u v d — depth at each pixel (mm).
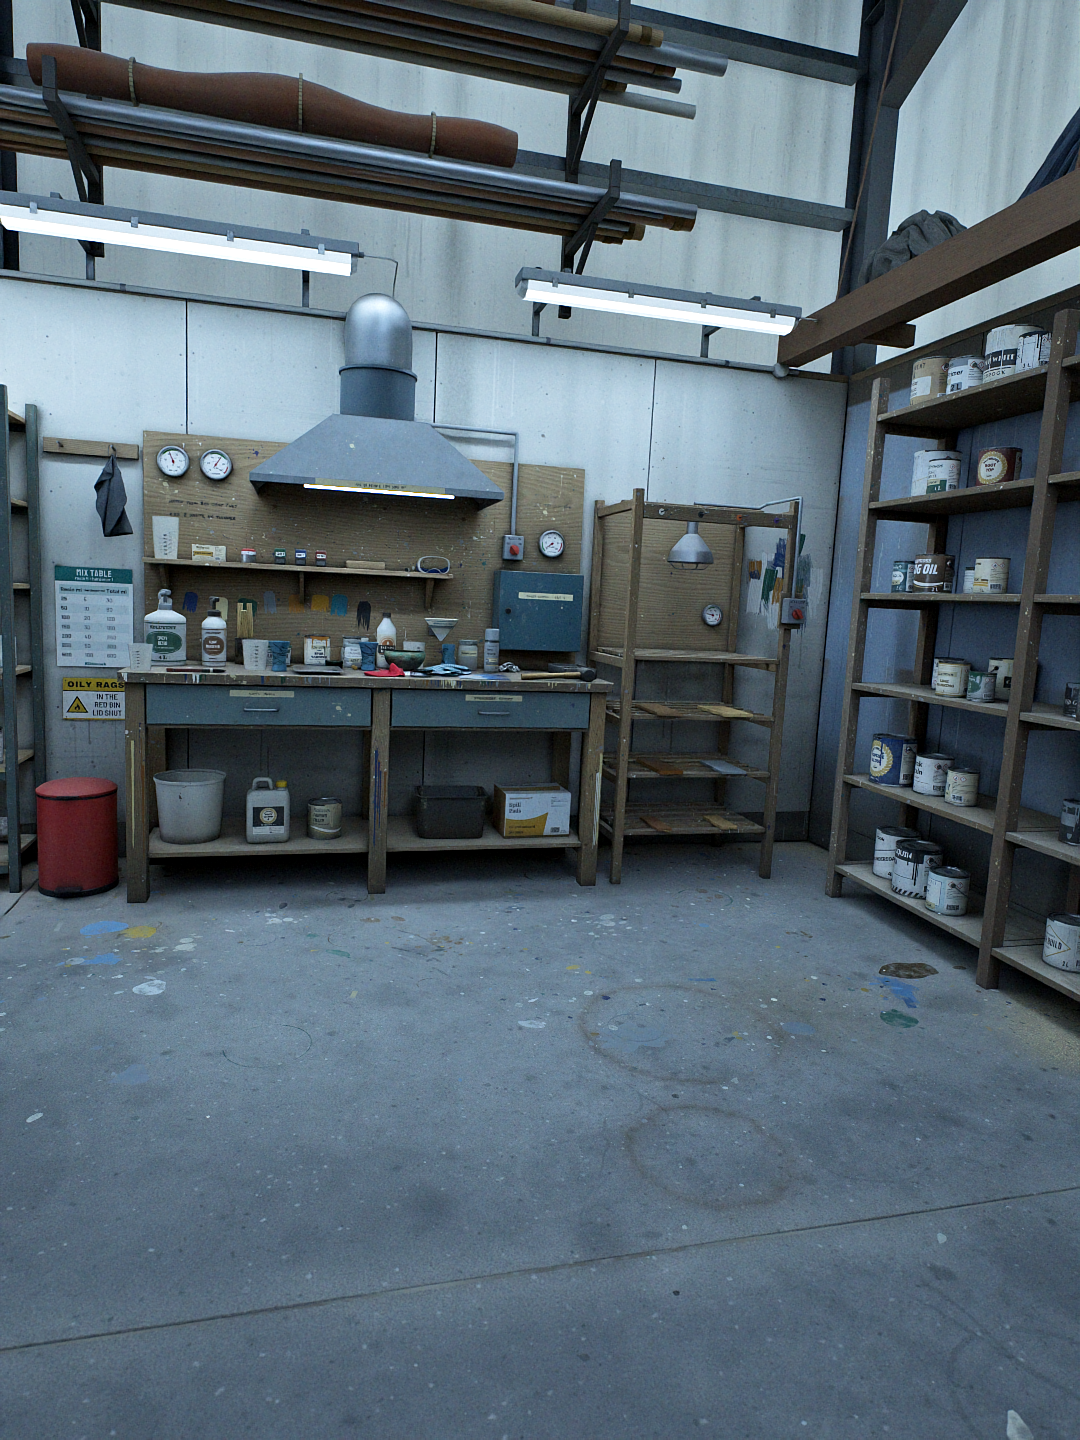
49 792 3379
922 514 3727
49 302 3559
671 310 3721
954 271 3150
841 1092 2302
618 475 4245
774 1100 2250
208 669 3361
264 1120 2061
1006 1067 2473
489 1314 1536
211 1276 1590
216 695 3367
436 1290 1583
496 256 4190
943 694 3289
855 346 4473
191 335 3703
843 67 4333
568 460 4174
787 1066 2421
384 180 3491
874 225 4409
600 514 4154
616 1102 2206
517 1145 2014
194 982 2755
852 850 4394
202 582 3824
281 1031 2477
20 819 3797
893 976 3058
